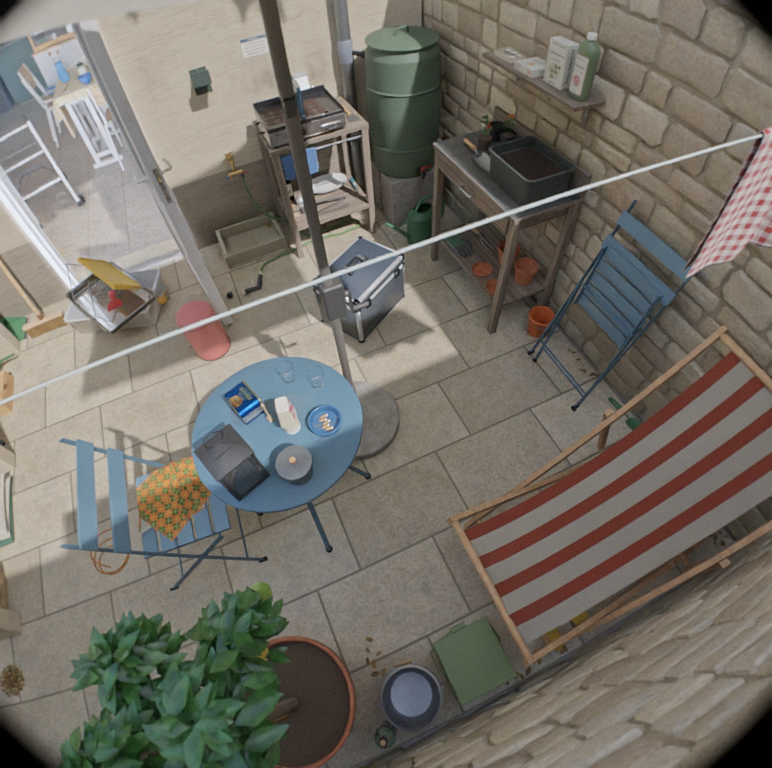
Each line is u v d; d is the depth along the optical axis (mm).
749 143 1225
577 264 2284
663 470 1533
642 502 1554
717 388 1431
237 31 2276
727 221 812
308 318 2789
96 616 1871
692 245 1604
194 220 3051
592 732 743
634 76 1508
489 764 865
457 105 2692
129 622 742
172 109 2450
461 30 2326
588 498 1653
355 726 1606
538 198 1958
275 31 869
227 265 3115
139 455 2323
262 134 2562
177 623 1850
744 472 1354
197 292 2983
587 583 1529
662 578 1822
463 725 1402
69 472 2288
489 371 2481
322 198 3067
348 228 3255
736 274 1461
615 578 1510
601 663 1248
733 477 1377
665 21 1290
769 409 1303
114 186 3853
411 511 2075
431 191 3104
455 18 2319
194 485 1698
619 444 1646
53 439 2407
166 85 2337
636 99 1554
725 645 767
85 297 2796
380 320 2682
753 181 739
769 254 1318
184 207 2947
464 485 2128
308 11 2339
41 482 2261
